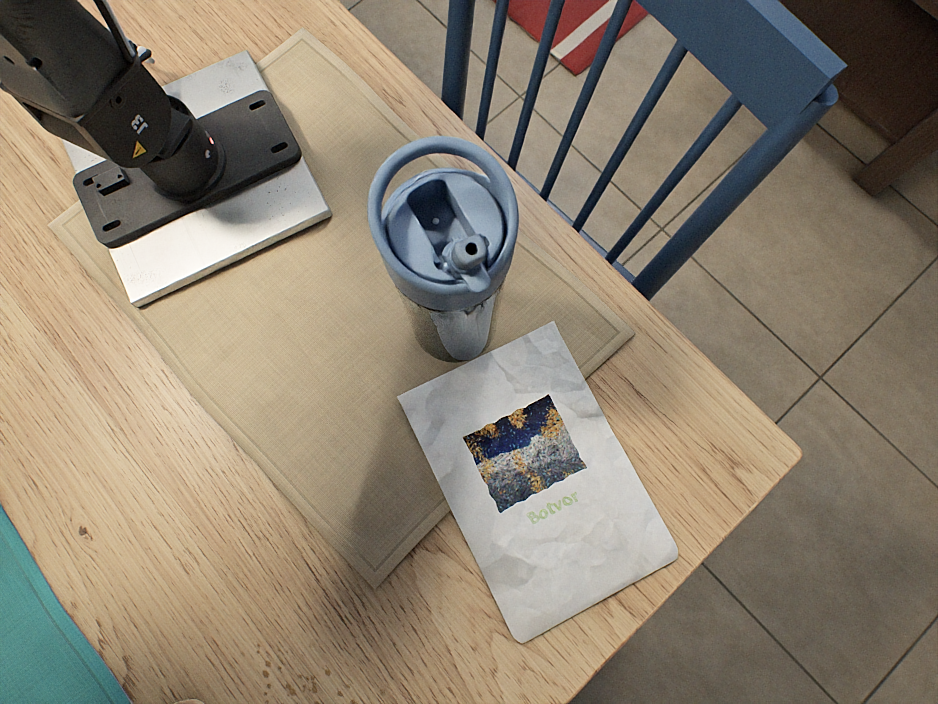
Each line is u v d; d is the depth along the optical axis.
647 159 1.383
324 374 0.509
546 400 0.497
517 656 0.461
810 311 1.301
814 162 1.381
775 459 0.494
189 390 0.505
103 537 0.482
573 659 0.461
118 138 0.409
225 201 0.529
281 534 0.482
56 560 0.478
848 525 1.201
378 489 0.487
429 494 0.486
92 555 0.479
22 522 0.484
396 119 0.562
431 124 0.564
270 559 0.478
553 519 0.480
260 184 0.533
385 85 0.574
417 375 0.509
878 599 1.170
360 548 0.476
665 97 1.419
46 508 0.487
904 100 1.258
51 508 0.487
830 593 1.172
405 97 0.571
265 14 0.592
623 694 1.133
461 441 0.487
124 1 0.596
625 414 0.503
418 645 0.463
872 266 1.324
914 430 1.243
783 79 0.461
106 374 0.511
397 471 0.491
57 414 0.504
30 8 0.318
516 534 0.476
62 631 0.462
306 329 0.518
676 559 0.477
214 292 0.525
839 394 1.260
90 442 0.499
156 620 0.468
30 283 0.530
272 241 0.528
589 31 1.449
